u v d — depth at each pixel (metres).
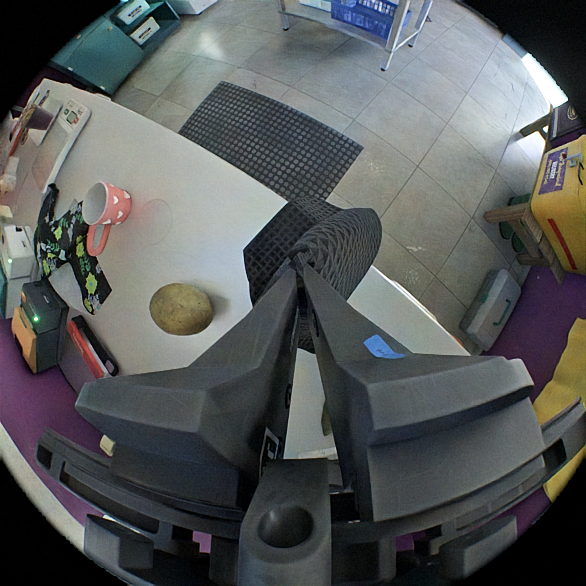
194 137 1.175
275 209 0.336
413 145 1.076
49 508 0.135
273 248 0.340
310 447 0.381
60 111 0.342
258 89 1.107
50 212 0.368
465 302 1.157
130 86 1.154
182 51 1.085
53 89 0.336
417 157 1.084
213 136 1.166
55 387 0.397
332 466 0.345
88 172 0.357
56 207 0.377
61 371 0.431
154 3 0.635
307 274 0.090
